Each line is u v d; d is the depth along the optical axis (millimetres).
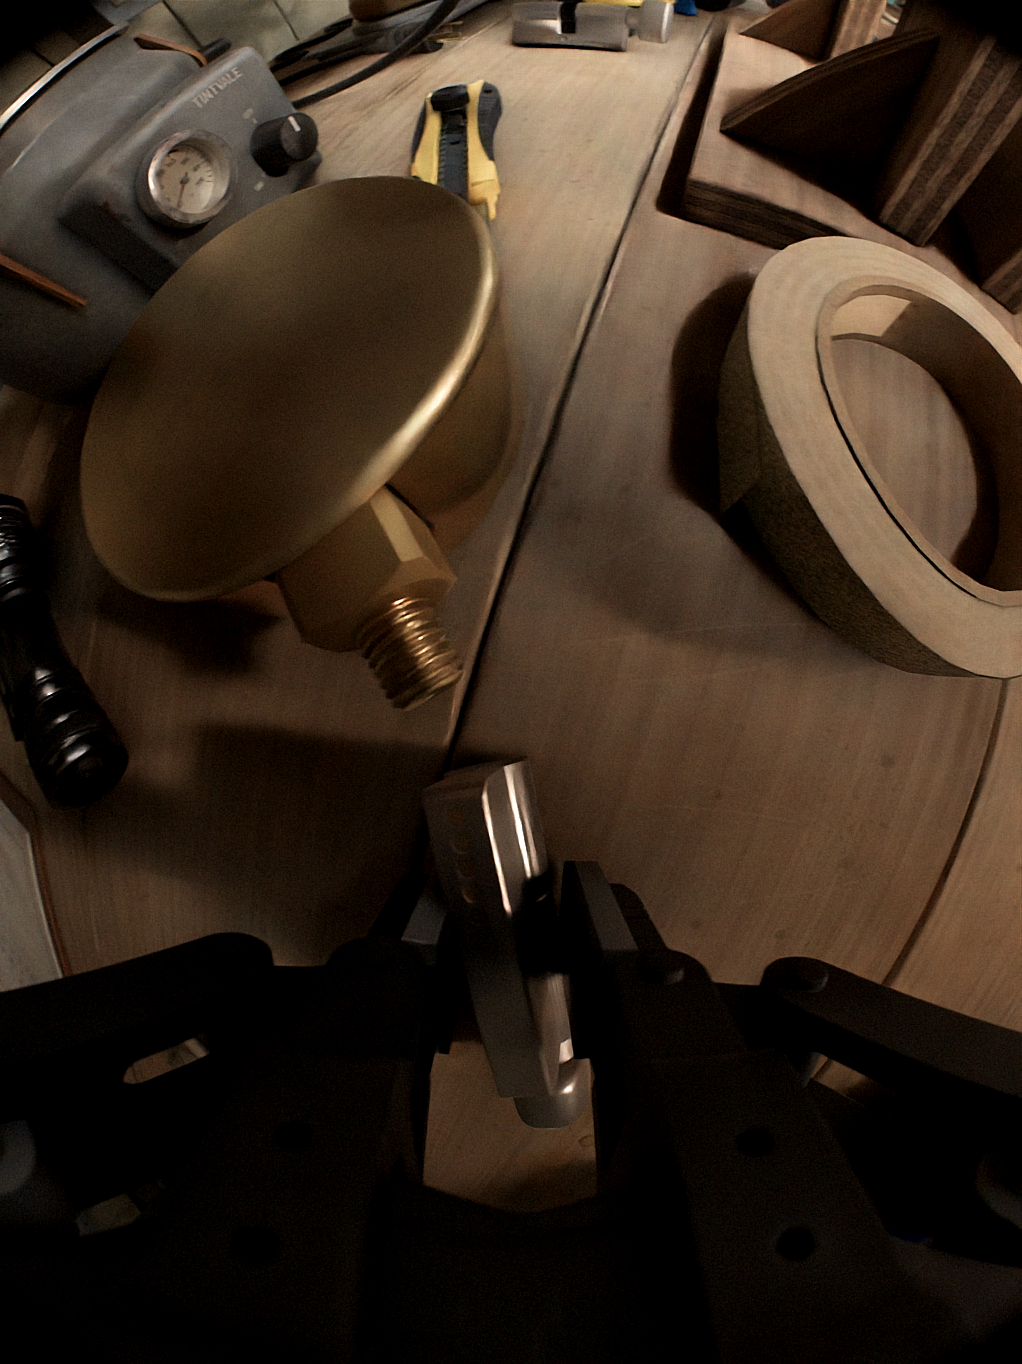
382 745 101
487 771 78
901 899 86
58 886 130
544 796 97
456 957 65
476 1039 103
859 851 87
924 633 60
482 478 80
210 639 106
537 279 89
